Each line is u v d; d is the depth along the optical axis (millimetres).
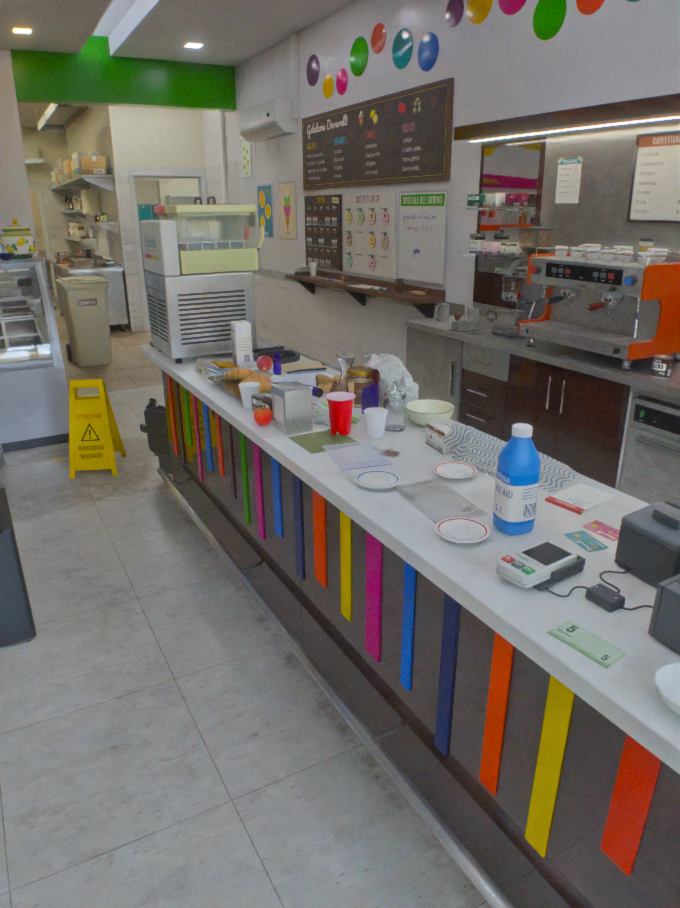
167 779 1883
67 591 2837
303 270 6420
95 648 2463
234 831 1720
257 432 2043
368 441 1952
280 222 7015
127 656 2420
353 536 1798
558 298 3166
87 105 6987
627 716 895
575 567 1220
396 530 1415
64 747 1992
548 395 3240
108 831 1712
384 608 1713
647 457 2858
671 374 2856
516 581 1177
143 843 1681
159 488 3908
